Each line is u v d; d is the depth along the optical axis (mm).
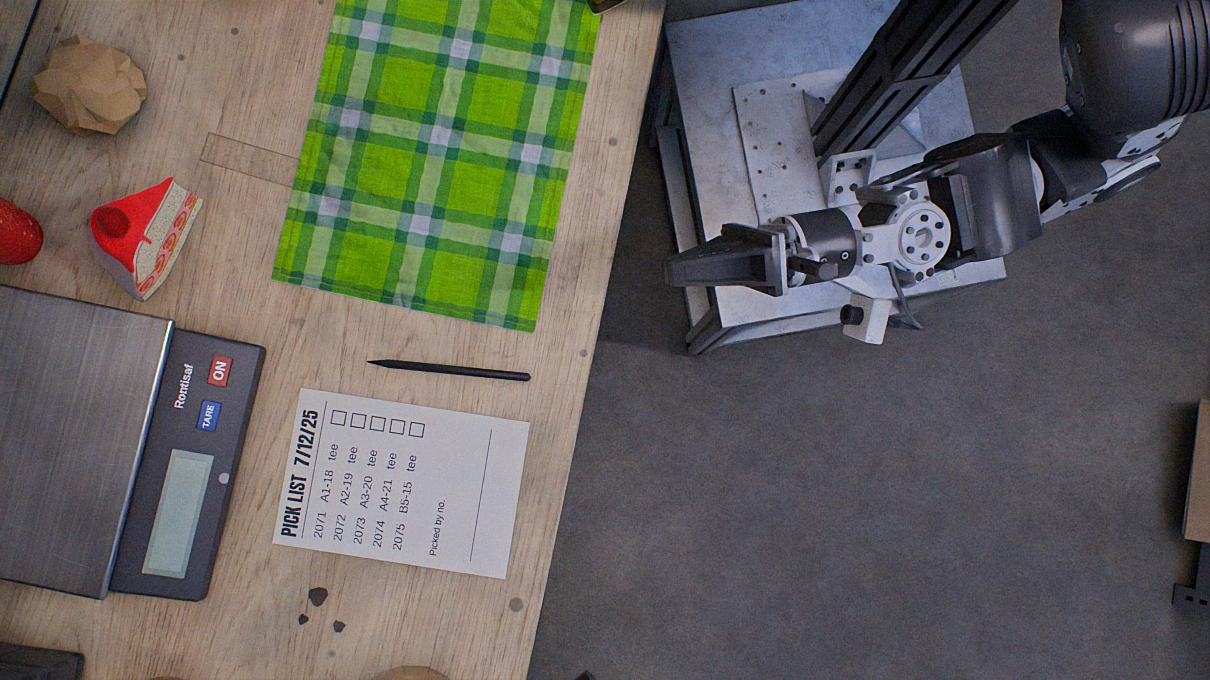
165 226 803
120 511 765
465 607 811
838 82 1291
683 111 1297
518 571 814
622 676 1678
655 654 1682
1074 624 1688
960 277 1274
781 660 1681
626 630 1686
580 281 840
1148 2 540
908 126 1277
